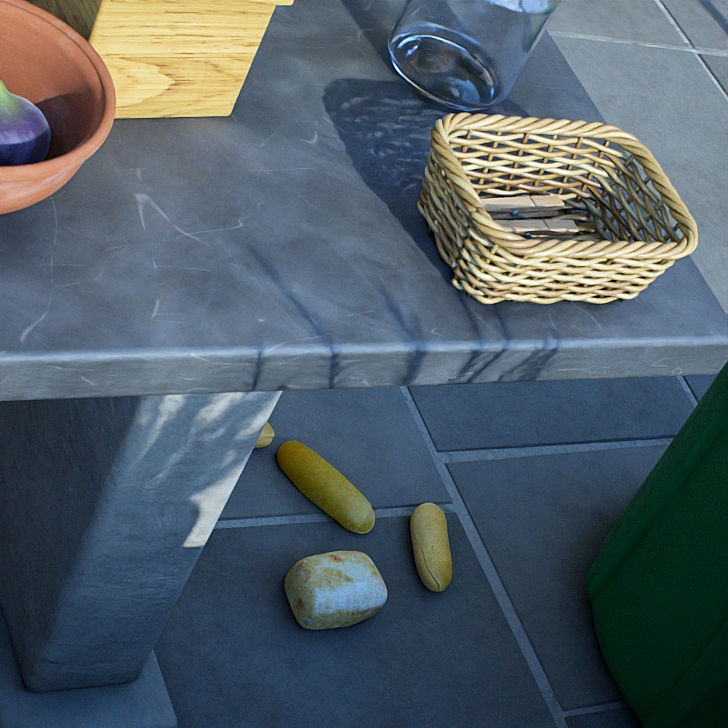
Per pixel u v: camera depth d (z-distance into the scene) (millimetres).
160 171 1024
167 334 932
